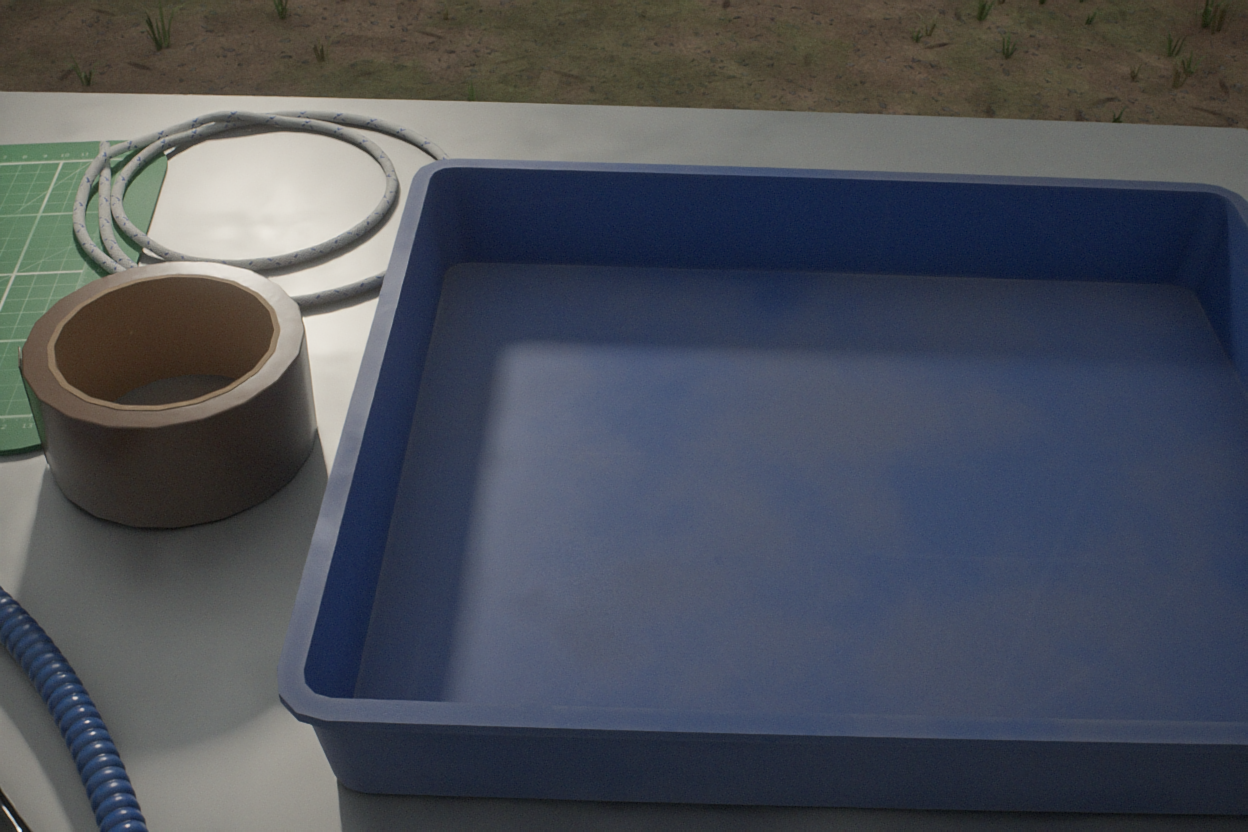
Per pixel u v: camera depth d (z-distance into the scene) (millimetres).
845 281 609
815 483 507
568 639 447
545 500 497
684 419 534
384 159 678
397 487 499
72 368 503
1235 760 378
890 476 511
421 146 695
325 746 388
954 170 693
